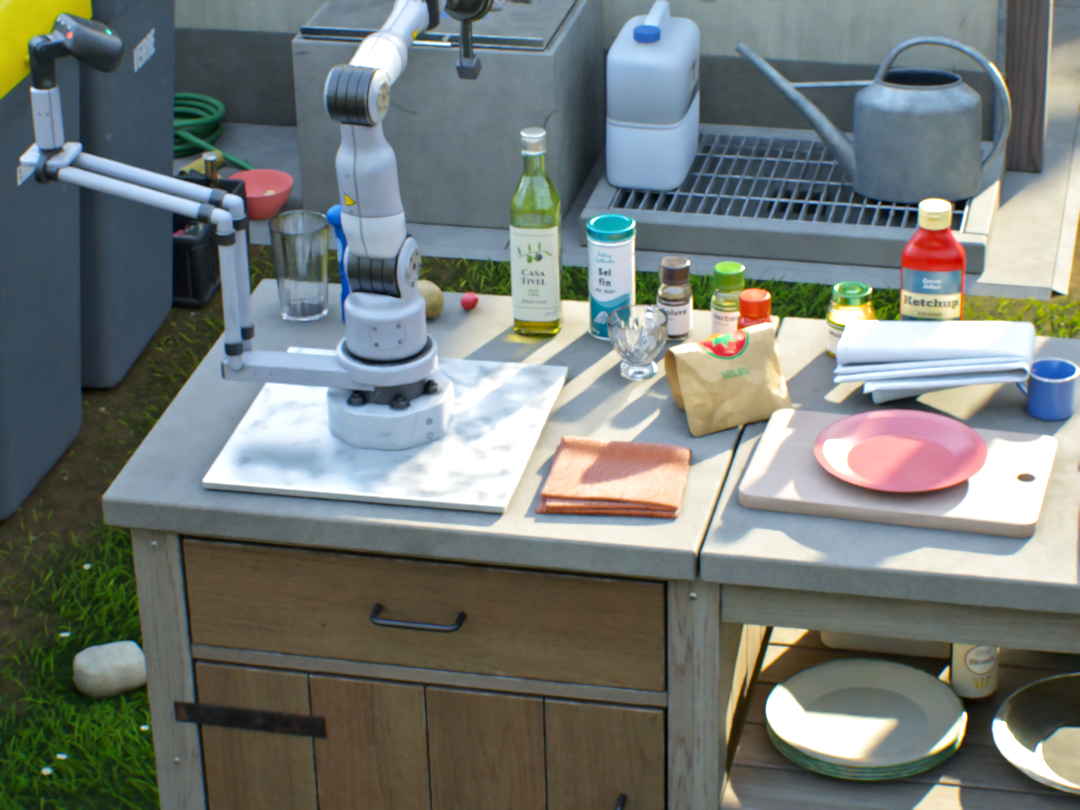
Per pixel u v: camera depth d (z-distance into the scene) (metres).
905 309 3.587
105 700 4.547
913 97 5.947
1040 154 6.327
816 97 6.386
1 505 5.018
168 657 3.468
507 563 3.267
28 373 5.014
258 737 3.493
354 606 3.377
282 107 6.687
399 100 6.057
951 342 3.484
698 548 3.223
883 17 6.271
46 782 4.332
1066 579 3.130
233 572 3.394
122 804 4.288
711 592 3.259
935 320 3.580
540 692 3.376
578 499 3.296
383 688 3.419
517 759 3.422
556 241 3.648
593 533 3.248
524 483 3.356
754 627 3.665
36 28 4.794
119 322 5.446
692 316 3.748
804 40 6.335
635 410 3.515
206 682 3.474
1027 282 5.838
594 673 3.344
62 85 4.962
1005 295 5.761
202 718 3.494
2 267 4.821
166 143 5.589
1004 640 3.208
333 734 3.466
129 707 4.486
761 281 5.901
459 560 3.320
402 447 3.408
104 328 5.426
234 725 3.488
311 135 6.138
